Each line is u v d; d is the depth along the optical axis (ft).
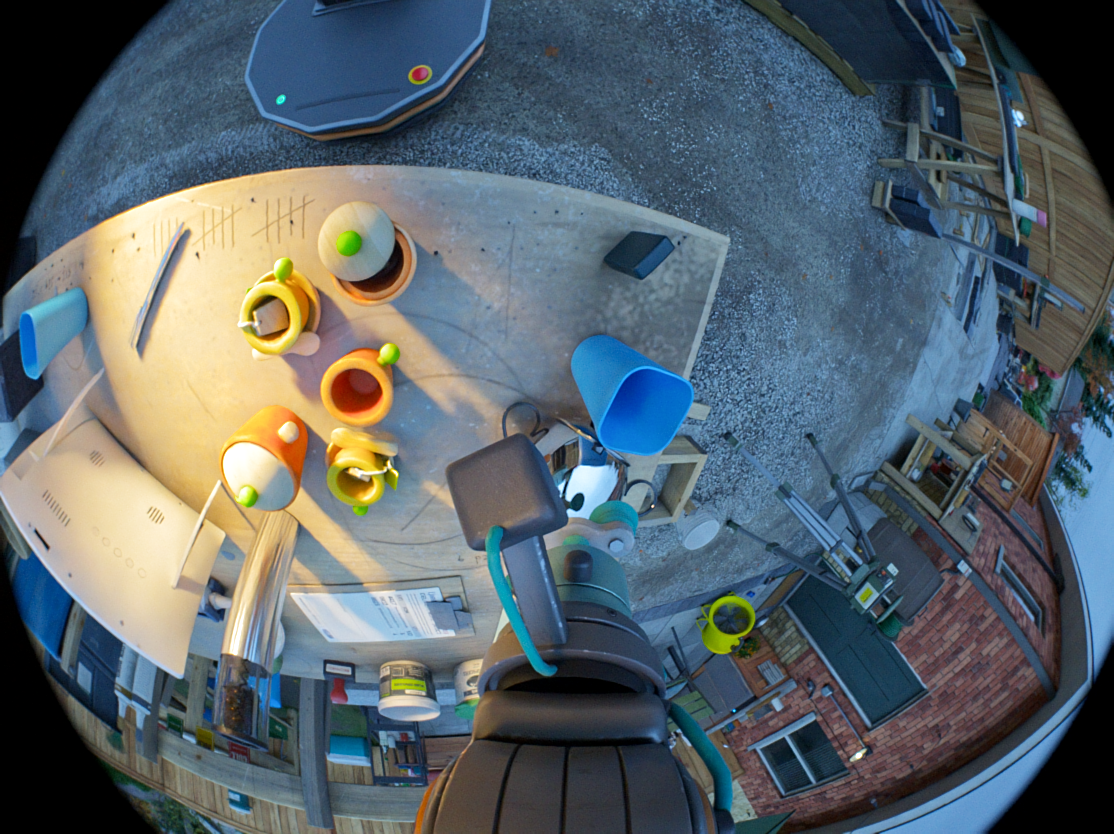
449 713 8.604
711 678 12.054
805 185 3.449
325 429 0.910
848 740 6.817
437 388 0.964
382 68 1.345
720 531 6.712
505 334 0.947
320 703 1.668
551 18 1.882
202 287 0.574
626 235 0.897
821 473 7.115
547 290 0.920
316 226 0.644
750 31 2.144
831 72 2.495
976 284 6.661
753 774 10.123
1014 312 7.767
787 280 4.136
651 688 0.357
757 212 3.514
